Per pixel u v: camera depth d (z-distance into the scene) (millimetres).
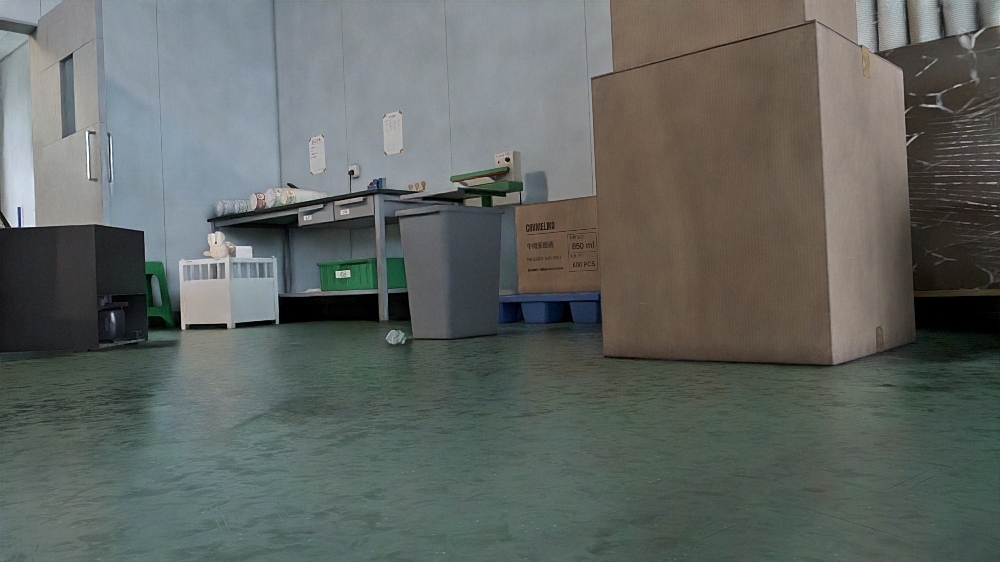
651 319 1910
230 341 3431
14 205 11482
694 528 619
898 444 880
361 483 810
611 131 1977
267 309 5089
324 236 6249
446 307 2919
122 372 2179
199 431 1167
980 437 898
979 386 1268
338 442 1035
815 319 1641
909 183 2375
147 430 1196
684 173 1839
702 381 1473
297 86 6462
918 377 1400
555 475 808
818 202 1632
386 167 5709
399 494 761
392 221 5127
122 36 5741
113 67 5685
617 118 1964
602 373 1667
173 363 2405
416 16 5455
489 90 5000
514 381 1597
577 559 562
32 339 3123
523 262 4134
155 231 5861
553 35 4640
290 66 6526
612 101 1973
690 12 1926
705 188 1805
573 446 946
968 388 1253
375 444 1011
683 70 1837
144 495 800
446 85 5266
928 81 2336
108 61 5661
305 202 5150
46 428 1258
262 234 6515
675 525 629
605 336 2002
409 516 686
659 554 565
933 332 2319
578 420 1120
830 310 1621
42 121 5248
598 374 1652
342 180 6073
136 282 3466
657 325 1898
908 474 752
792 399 1221
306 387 1650
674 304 1866
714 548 572
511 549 589
